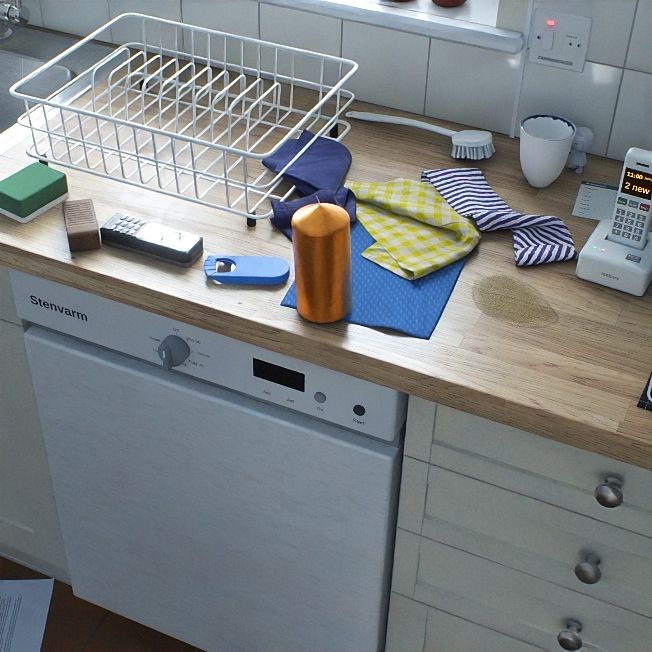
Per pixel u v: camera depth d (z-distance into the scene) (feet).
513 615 5.083
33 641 6.726
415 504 4.892
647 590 4.620
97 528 6.033
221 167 5.411
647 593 4.620
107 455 5.592
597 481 4.389
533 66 5.440
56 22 6.567
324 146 5.396
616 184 5.363
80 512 6.013
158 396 5.139
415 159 5.511
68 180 5.287
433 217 4.966
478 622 5.181
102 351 5.225
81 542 6.190
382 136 5.687
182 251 4.709
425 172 5.328
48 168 5.130
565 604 4.849
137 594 6.255
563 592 4.810
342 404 4.621
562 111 5.511
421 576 5.206
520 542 4.782
